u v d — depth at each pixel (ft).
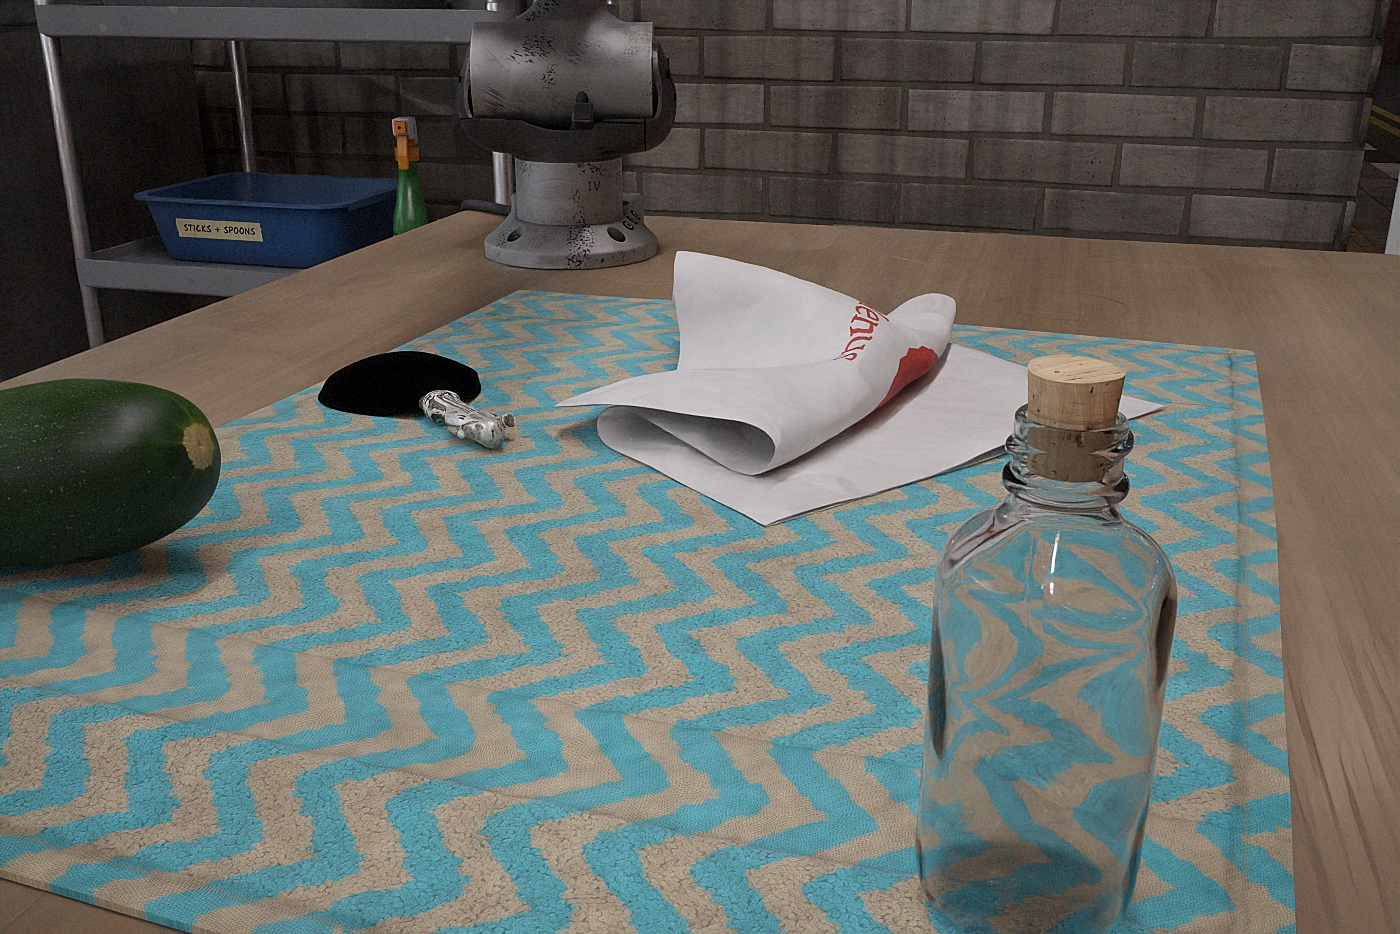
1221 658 1.091
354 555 1.277
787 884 0.817
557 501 1.410
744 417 1.446
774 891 0.811
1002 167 6.966
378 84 7.744
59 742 0.965
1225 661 1.086
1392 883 0.832
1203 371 1.886
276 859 0.838
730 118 7.264
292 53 7.822
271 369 1.905
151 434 1.137
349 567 1.251
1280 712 1.011
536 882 0.818
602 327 2.105
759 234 2.917
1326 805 0.910
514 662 1.080
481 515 1.373
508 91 2.505
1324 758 0.965
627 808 0.891
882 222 7.233
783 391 1.515
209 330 2.113
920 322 1.890
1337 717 1.019
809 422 1.486
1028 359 1.942
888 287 2.424
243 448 1.564
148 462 1.132
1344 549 1.319
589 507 1.395
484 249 2.746
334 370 1.902
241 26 5.703
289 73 7.882
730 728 0.986
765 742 0.968
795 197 7.309
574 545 1.302
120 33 5.869
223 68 7.986
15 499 1.127
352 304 2.283
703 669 1.070
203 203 6.380
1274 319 2.208
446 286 2.418
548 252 2.548
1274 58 6.456
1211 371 1.887
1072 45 6.679
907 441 1.582
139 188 7.481
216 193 7.112
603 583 1.221
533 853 0.845
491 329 2.095
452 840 0.857
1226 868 0.833
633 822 0.876
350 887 0.813
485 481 1.465
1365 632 1.152
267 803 0.895
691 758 0.948
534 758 0.947
